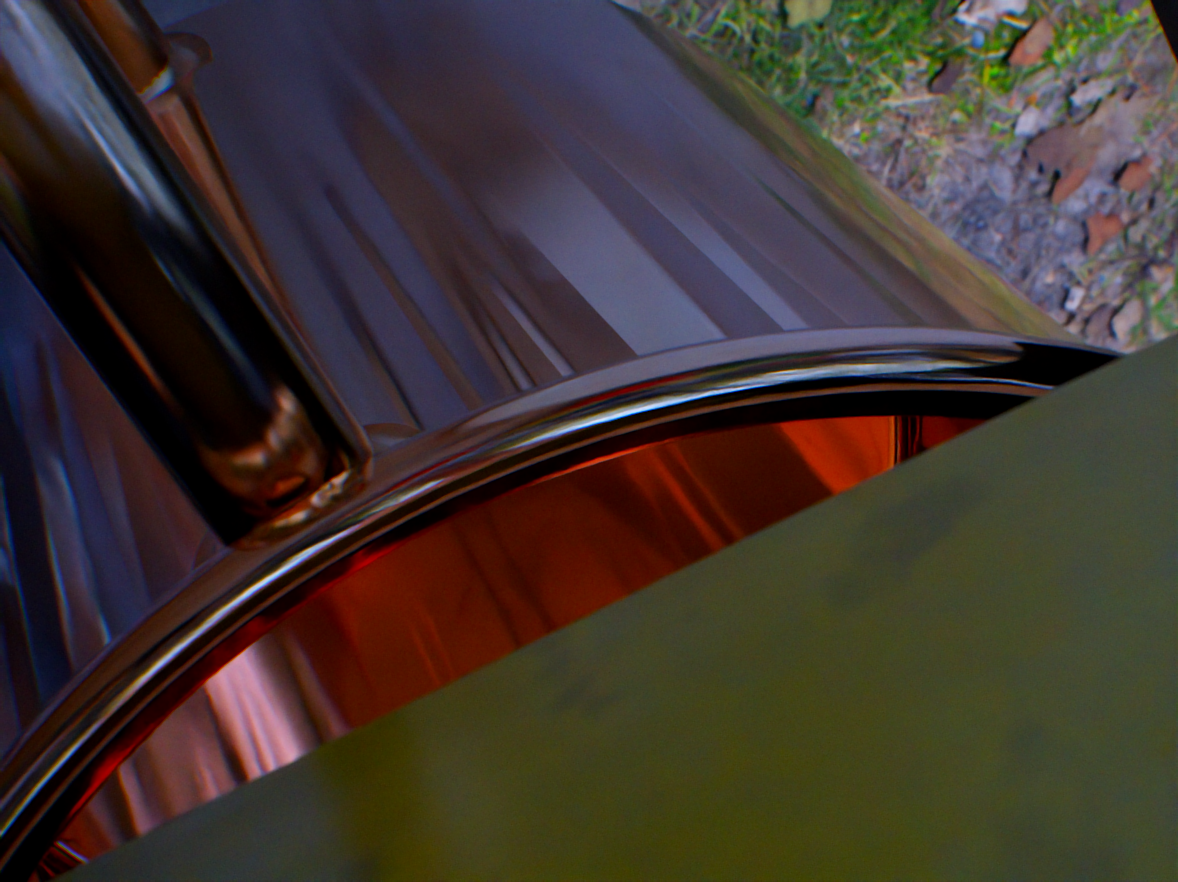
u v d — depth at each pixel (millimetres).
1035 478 75
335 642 233
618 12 214
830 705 66
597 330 140
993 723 61
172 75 197
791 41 1790
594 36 200
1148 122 2071
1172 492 69
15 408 167
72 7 118
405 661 235
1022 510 73
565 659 80
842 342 126
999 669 63
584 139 171
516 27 198
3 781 122
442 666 237
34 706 136
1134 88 2034
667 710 70
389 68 187
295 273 157
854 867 57
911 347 126
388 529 121
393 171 167
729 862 60
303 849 74
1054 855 54
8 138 117
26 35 116
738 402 124
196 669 122
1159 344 83
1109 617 63
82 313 121
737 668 71
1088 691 60
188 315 121
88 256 119
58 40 117
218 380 123
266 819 79
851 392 125
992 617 67
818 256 153
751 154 174
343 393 141
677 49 207
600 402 123
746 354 125
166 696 122
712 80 198
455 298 147
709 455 237
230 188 174
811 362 125
